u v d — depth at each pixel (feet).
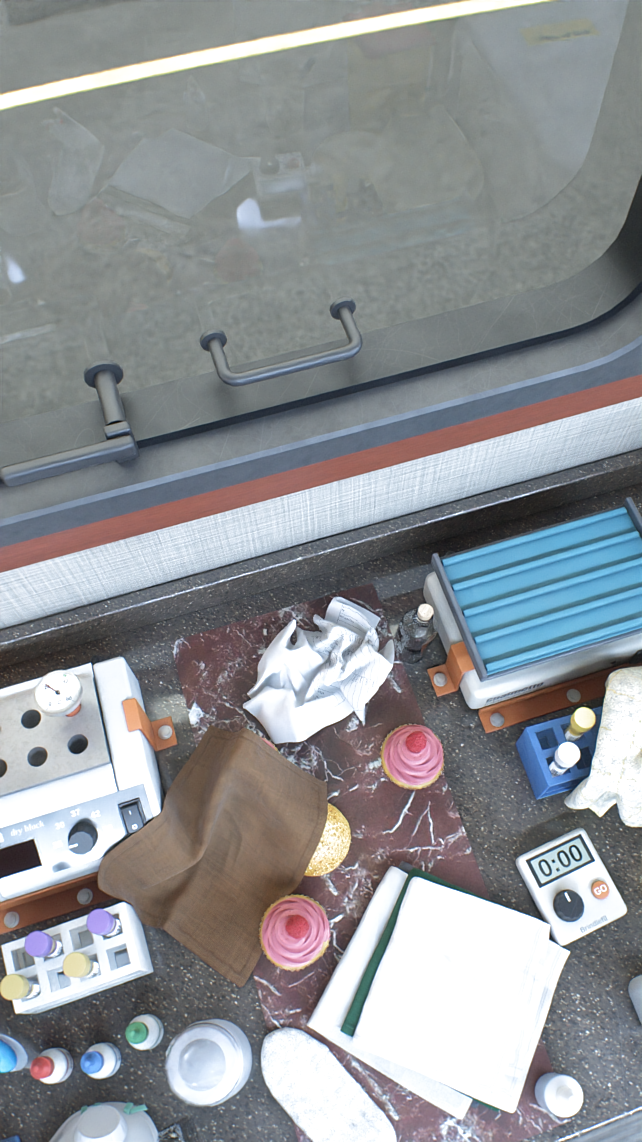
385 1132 2.592
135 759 2.851
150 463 2.652
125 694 2.945
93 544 2.832
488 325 2.836
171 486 2.665
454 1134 2.632
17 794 2.803
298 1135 2.630
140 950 2.741
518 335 2.819
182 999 2.804
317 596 3.409
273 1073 2.685
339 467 2.890
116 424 2.520
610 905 2.862
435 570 3.114
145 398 2.708
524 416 2.977
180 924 2.882
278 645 3.125
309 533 3.259
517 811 3.061
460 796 3.082
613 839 3.022
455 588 3.053
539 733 3.083
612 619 3.026
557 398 2.944
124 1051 2.736
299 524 3.176
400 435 2.816
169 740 3.153
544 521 3.557
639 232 2.690
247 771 2.877
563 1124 2.650
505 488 3.404
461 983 2.767
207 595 3.286
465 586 3.058
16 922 2.886
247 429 2.707
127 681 2.969
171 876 2.884
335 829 2.917
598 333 2.851
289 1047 2.714
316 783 3.036
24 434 2.648
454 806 3.057
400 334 2.820
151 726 3.153
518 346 2.829
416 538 3.421
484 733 3.179
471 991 2.757
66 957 2.522
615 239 2.810
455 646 3.111
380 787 3.084
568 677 3.176
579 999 2.806
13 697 2.940
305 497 3.025
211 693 3.229
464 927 2.834
